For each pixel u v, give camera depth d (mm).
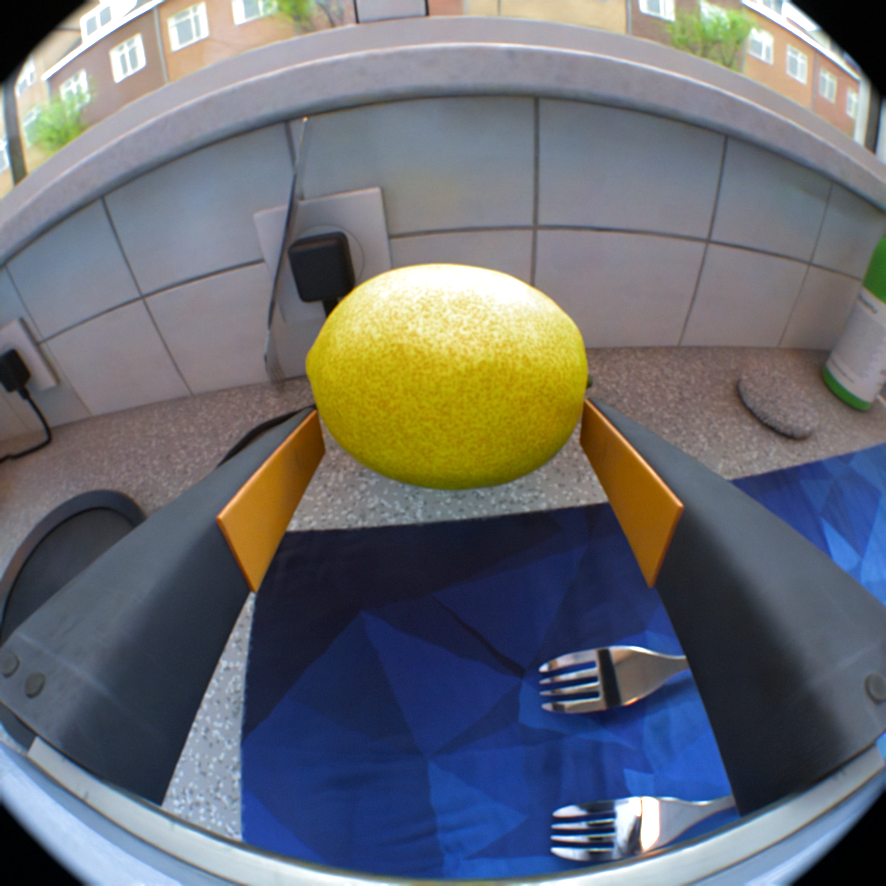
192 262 215
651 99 136
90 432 277
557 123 171
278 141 168
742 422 223
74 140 163
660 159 181
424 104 162
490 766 110
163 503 211
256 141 165
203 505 70
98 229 176
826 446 197
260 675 139
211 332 258
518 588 163
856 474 174
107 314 227
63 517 184
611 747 108
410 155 186
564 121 170
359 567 176
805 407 210
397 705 130
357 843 88
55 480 235
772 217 198
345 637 152
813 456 193
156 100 169
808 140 125
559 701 125
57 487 228
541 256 239
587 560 169
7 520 202
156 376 279
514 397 92
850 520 152
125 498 187
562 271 247
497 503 198
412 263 239
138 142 129
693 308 268
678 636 59
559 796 98
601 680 120
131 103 162
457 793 103
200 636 57
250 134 161
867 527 144
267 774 107
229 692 132
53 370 250
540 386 93
